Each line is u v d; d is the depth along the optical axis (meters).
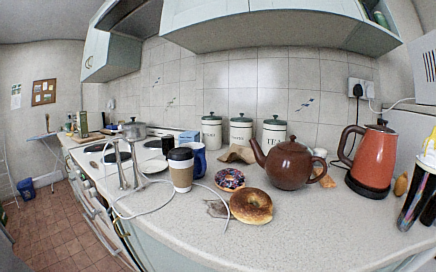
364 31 0.238
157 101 0.969
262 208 0.251
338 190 0.304
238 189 0.340
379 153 0.221
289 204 0.285
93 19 0.864
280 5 0.306
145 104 1.032
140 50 0.966
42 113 1.123
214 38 0.565
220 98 0.765
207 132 0.672
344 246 0.133
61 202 1.012
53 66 1.145
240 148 0.589
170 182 0.376
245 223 0.240
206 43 0.621
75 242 0.613
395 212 0.115
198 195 0.331
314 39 0.451
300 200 0.293
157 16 0.643
